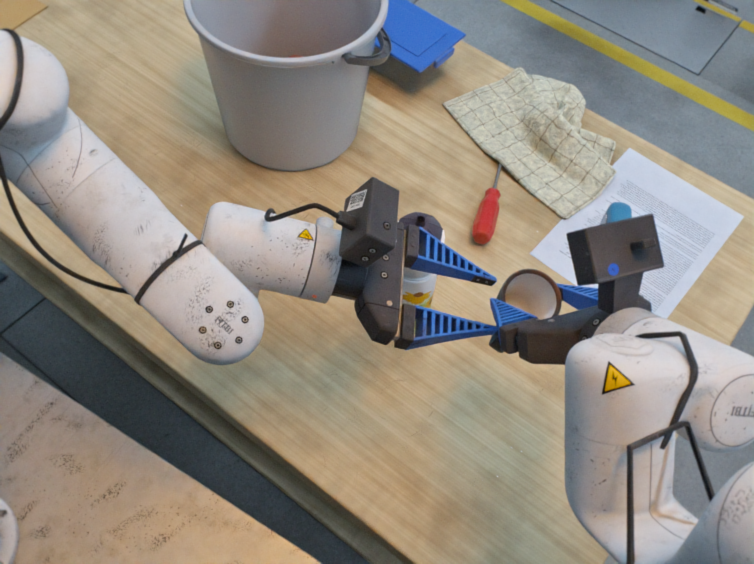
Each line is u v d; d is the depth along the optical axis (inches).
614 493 20.20
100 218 26.21
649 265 24.27
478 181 47.01
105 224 26.10
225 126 45.89
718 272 44.40
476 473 36.82
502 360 40.29
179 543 32.50
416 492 36.11
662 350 20.27
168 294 25.20
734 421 20.58
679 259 44.71
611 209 43.17
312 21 47.44
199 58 51.35
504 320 28.40
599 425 19.83
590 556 35.02
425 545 34.80
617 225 24.03
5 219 43.12
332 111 42.52
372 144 48.11
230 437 59.32
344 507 35.60
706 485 19.82
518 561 34.68
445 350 40.39
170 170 45.86
